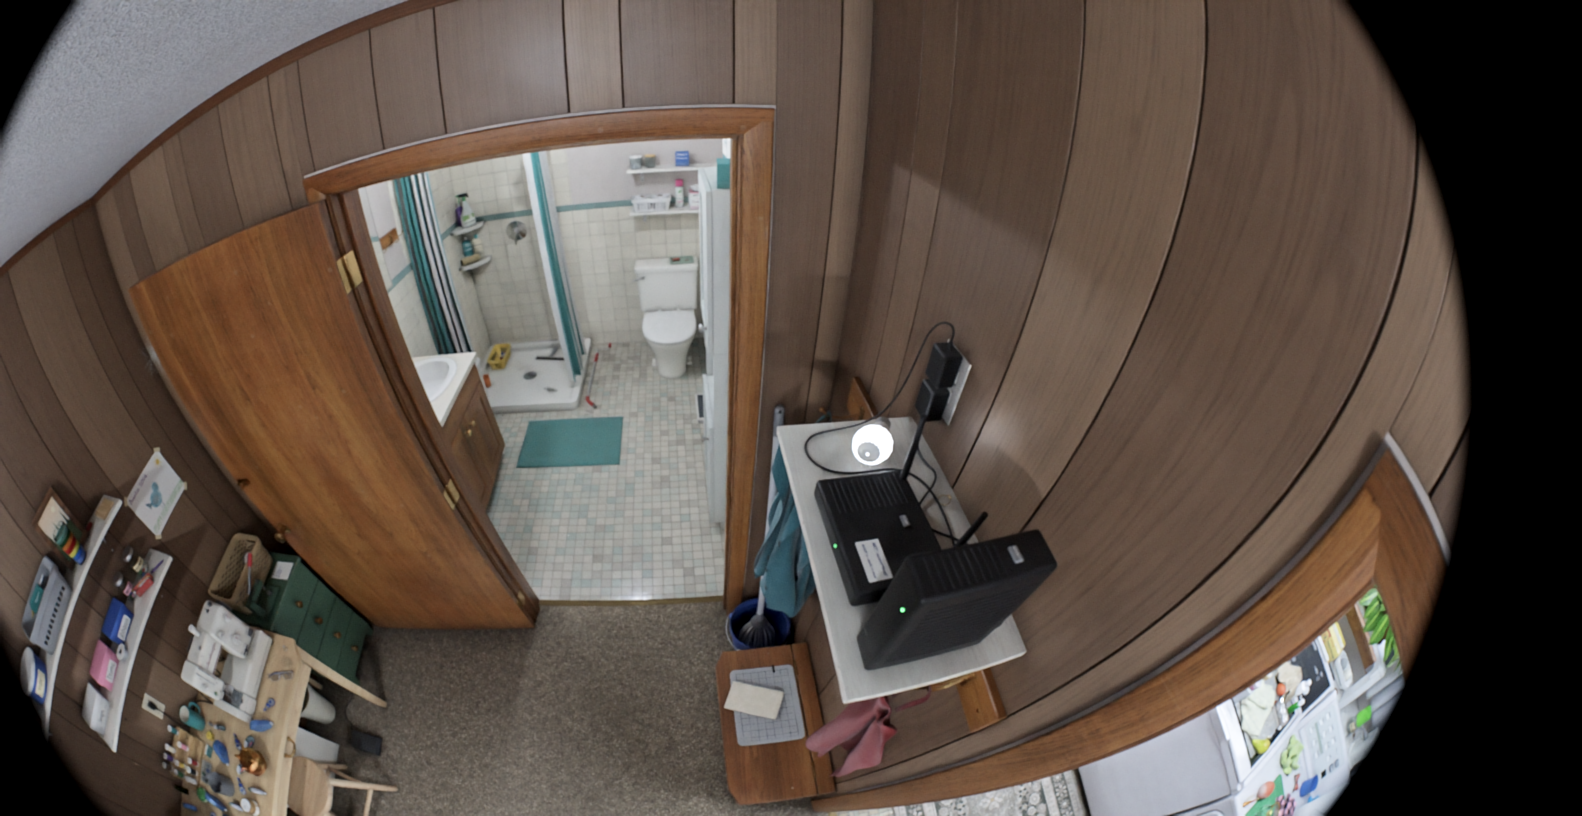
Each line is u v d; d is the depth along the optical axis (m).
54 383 0.412
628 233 3.445
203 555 1.098
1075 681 0.342
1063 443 0.419
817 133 0.843
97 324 0.621
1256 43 0.087
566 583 2.245
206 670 0.723
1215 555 0.208
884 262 0.861
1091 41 0.257
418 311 2.662
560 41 0.684
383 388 1.083
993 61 0.415
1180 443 0.261
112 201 0.534
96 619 0.413
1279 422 0.159
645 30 0.690
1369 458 0.072
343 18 0.498
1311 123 0.075
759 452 1.395
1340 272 0.091
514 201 3.178
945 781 0.530
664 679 1.849
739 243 0.993
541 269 3.556
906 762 0.703
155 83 0.239
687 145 3.056
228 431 1.028
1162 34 0.174
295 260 0.813
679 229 3.460
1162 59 0.188
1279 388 0.159
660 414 3.300
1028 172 0.420
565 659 1.905
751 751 1.244
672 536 2.499
